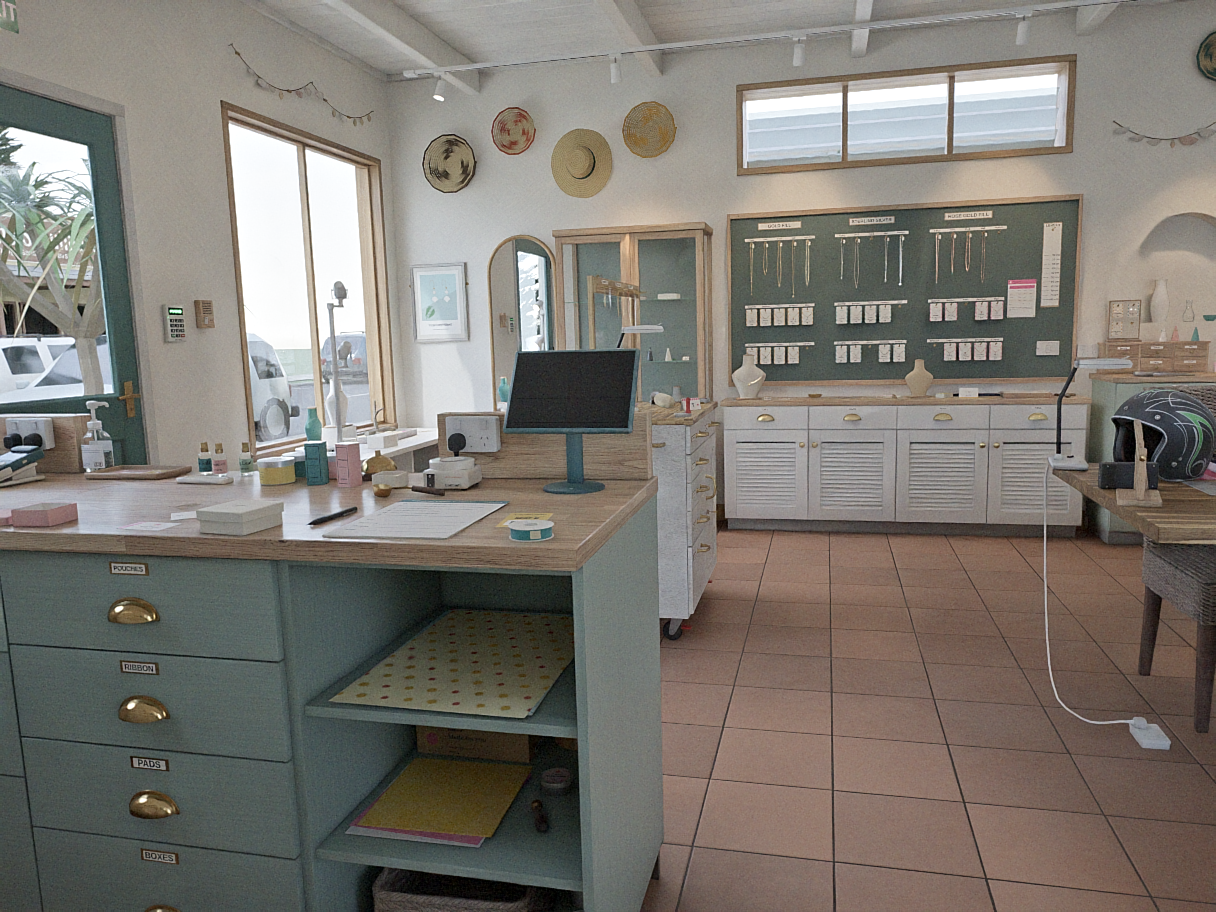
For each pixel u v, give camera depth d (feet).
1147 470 8.134
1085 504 17.179
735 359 18.269
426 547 4.385
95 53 11.612
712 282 18.231
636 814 5.632
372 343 19.494
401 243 19.696
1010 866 6.611
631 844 5.491
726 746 8.638
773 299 17.918
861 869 6.624
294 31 15.872
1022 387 17.140
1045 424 16.184
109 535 4.823
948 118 16.988
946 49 16.605
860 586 13.820
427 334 19.815
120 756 5.119
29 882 5.426
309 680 4.944
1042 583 13.716
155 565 4.869
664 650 11.282
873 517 17.143
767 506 17.603
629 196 18.374
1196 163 15.929
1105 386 16.027
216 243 13.939
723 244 18.069
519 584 6.479
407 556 4.417
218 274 13.990
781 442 18.306
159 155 12.737
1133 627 11.652
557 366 5.823
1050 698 9.531
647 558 5.925
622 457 6.083
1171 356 15.994
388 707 4.835
